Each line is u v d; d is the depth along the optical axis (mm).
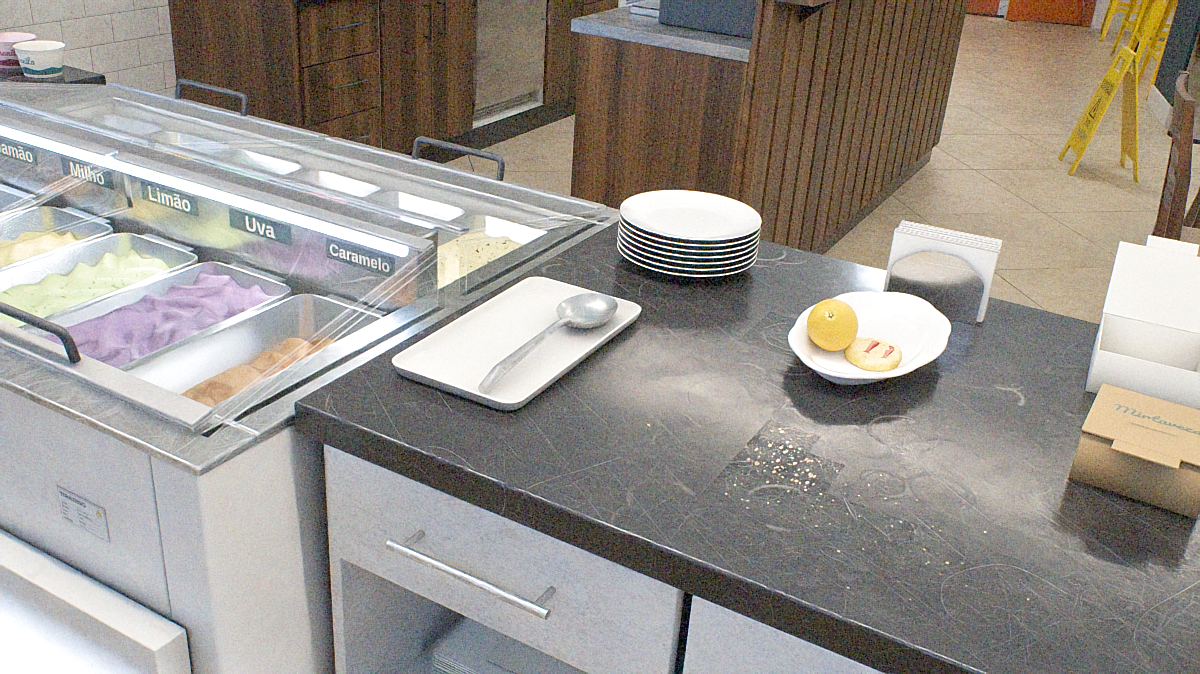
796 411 1209
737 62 3028
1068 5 9312
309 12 3844
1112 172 5388
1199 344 1332
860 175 4186
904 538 1008
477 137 5014
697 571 963
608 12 3376
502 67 4971
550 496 1033
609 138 3318
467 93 4788
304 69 3897
